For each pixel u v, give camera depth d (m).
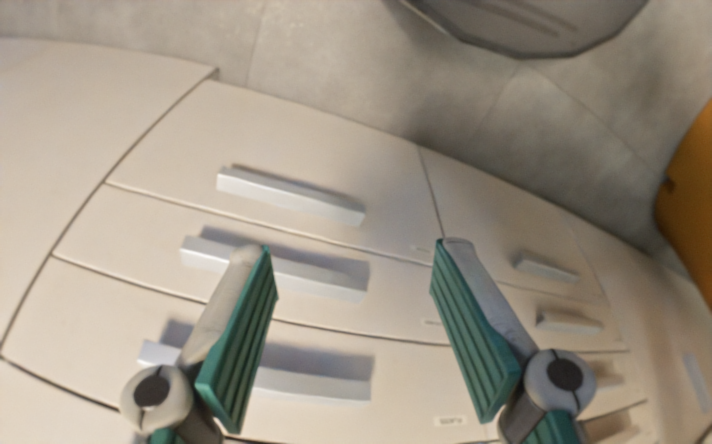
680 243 0.826
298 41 0.601
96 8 0.457
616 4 0.302
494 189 0.701
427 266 0.435
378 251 0.409
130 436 0.166
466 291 0.080
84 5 0.441
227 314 0.072
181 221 0.319
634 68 0.584
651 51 0.535
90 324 0.205
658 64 0.556
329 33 0.591
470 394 0.073
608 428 0.335
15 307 0.170
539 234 0.646
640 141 0.752
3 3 0.330
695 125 0.653
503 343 0.063
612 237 0.924
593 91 0.656
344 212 0.406
